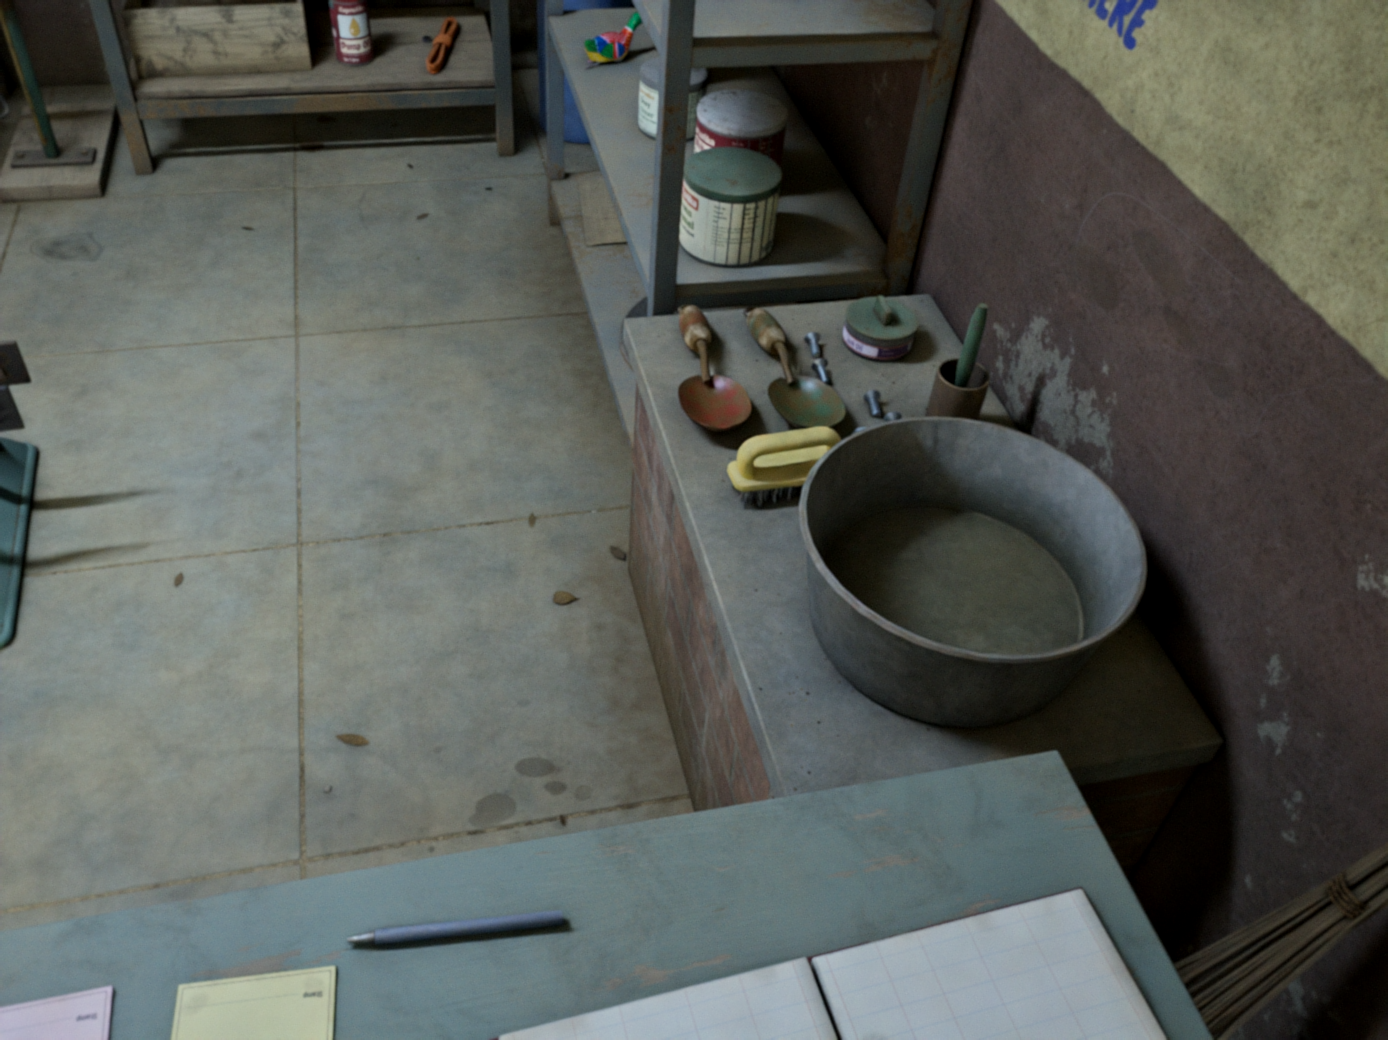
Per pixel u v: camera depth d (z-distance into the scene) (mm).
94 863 1633
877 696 1248
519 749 1811
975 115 1638
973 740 1236
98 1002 748
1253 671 1208
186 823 1685
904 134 1868
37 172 2833
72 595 1968
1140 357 1333
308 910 803
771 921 819
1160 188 1264
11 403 1799
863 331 1675
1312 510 1102
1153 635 1358
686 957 797
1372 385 1016
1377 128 980
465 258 2764
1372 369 1014
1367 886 1008
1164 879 1405
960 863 861
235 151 3047
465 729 1830
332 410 2347
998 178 1597
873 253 1945
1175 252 1252
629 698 1893
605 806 1750
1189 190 1219
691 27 1534
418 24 3195
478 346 2527
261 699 1845
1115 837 1381
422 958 784
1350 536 1060
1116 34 1308
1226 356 1193
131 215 2801
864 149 2030
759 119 1974
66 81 3236
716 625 1468
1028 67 1491
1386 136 972
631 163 2107
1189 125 1207
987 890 847
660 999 757
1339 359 1048
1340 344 1045
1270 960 1090
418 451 2277
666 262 1770
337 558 2066
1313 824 1148
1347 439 1050
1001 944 803
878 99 1950
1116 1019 771
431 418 2349
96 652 1888
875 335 1670
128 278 2619
